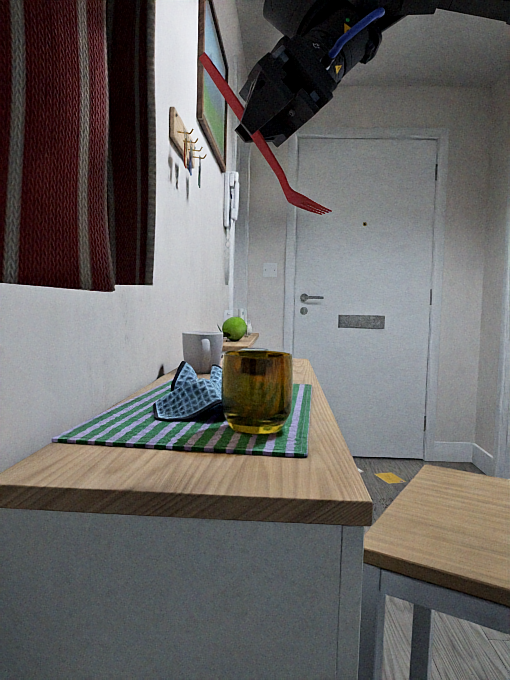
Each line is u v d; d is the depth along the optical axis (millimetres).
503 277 2720
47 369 518
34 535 385
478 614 433
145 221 281
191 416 576
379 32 491
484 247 3026
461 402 3098
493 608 426
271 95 457
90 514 381
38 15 218
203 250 1498
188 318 1289
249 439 506
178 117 1052
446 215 3027
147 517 378
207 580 379
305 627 377
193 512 370
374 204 3049
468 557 472
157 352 977
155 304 952
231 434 523
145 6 275
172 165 1061
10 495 377
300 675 380
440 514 570
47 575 386
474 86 2962
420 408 3118
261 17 2301
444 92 2978
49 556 385
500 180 2822
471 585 434
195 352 982
